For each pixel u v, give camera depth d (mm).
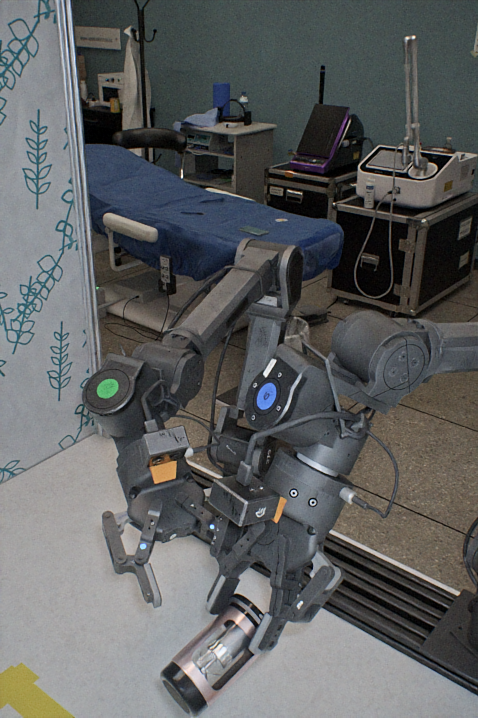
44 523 1208
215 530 745
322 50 5112
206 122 5263
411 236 3923
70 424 1396
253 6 5336
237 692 920
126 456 777
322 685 931
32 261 1220
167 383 795
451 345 660
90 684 929
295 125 5450
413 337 625
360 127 4829
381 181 4061
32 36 1105
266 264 999
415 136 3866
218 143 5289
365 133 5119
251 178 5287
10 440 1292
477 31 4440
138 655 969
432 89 4725
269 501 604
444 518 2576
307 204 4793
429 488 2732
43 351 1293
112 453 1393
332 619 1028
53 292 1273
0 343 1216
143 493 765
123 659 963
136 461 767
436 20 4567
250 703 906
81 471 1339
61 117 1185
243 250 1041
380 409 652
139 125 5760
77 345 1352
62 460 1371
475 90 4561
